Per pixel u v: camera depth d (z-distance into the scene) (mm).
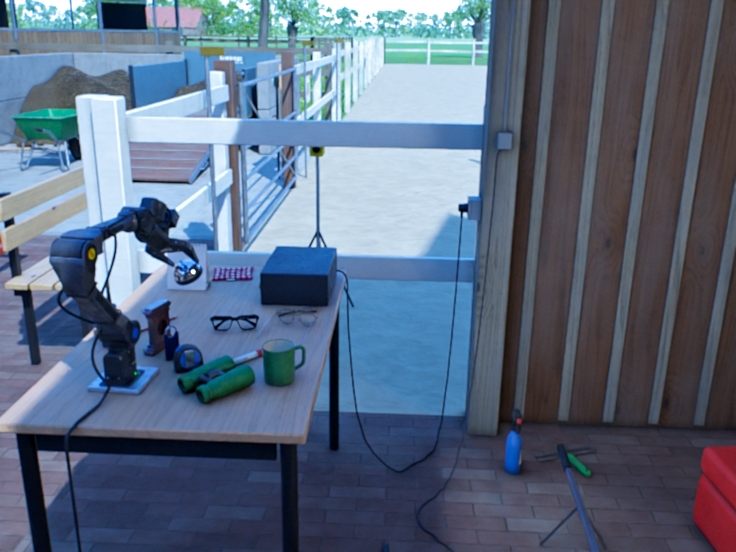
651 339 2995
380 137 2870
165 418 1659
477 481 2721
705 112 2701
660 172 2784
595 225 2859
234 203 5061
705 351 2998
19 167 8718
